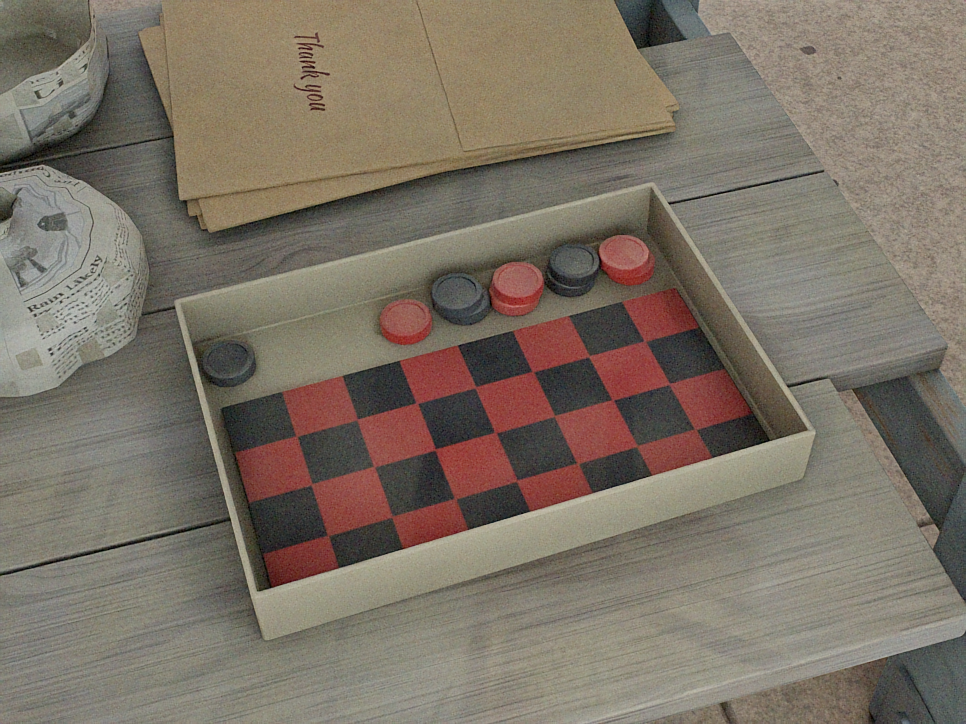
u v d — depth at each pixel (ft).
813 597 2.011
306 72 2.831
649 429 2.190
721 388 2.245
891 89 3.922
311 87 2.798
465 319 2.367
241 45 2.901
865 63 4.007
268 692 1.925
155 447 2.225
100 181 2.673
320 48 2.888
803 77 3.968
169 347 2.373
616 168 2.668
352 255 2.519
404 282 2.422
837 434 2.214
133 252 2.412
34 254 2.312
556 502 2.098
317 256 2.519
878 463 2.173
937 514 2.379
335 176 2.618
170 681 1.940
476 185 2.643
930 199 3.604
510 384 2.260
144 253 2.487
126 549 2.092
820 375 2.301
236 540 1.957
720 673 1.930
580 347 2.312
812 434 2.065
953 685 2.246
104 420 2.265
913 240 3.500
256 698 1.919
